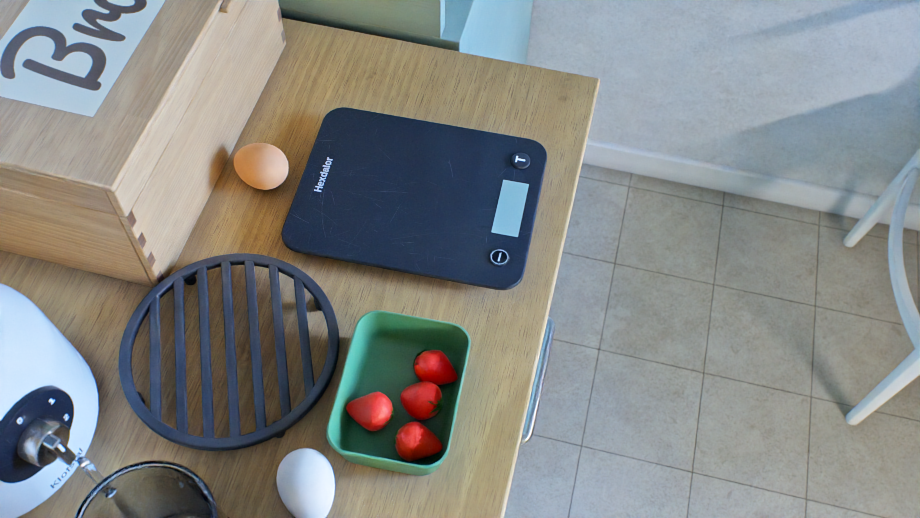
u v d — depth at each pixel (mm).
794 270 1913
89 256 810
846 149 1845
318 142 897
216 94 846
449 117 940
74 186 714
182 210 831
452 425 723
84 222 759
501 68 977
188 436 736
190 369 788
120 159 716
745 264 1919
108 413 766
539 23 1766
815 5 1585
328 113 917
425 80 966
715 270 1910
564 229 871
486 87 963
